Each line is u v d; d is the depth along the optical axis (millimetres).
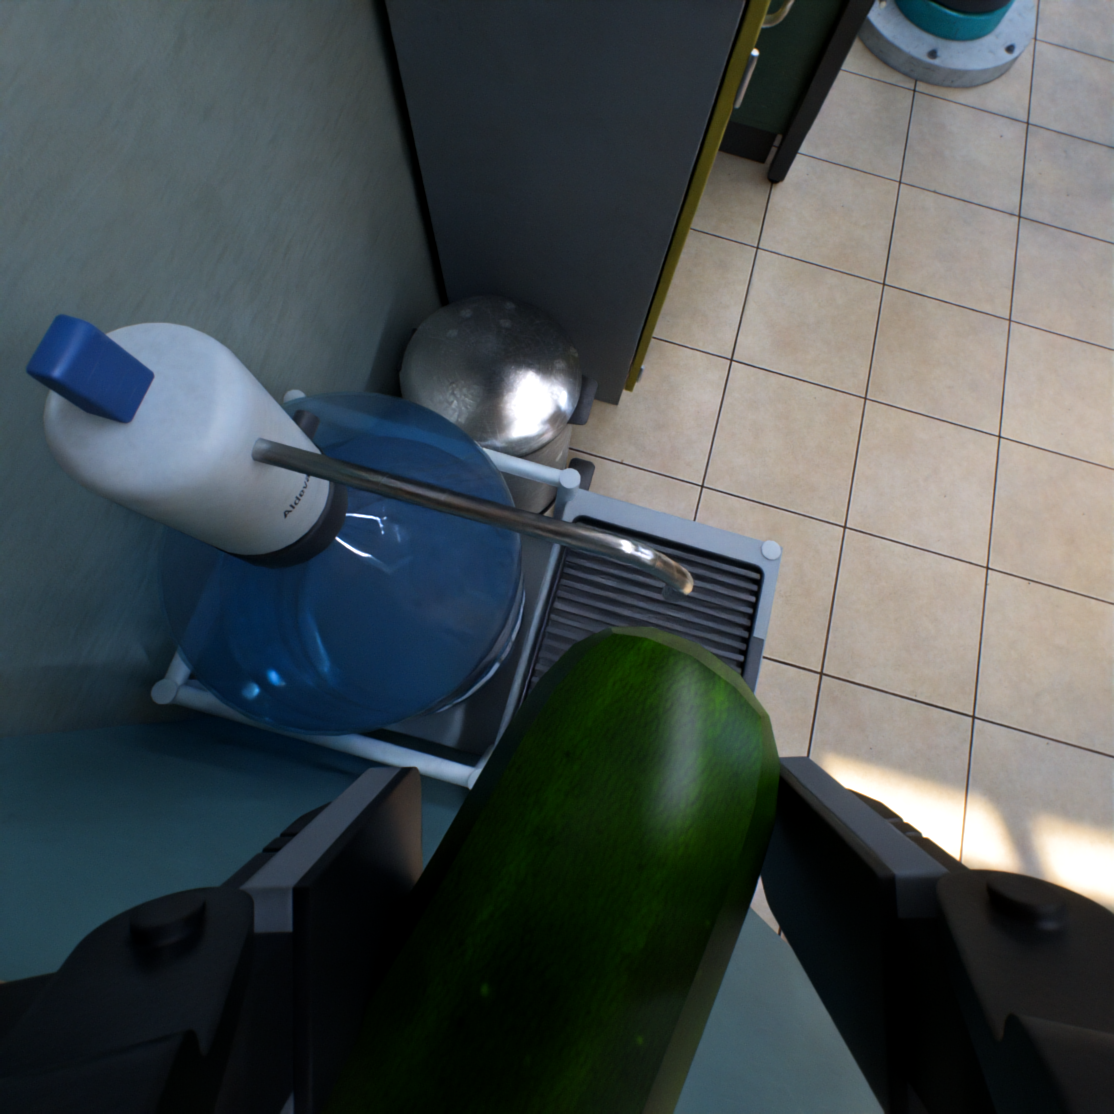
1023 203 1398
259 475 233
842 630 1110
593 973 60
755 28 505
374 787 78
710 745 68
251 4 437
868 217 1355
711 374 1225
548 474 585
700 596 592
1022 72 1504
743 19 503
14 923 199
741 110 1260
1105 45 1550
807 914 70
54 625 419
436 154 721
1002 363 1283
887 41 1440
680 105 584
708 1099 210
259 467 231
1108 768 1081
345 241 663
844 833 61
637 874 63
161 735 495
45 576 401
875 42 1462
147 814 322
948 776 1057
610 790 65
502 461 585
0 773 320
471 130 676
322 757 586
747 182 1355
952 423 1238
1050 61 1521
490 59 592
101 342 184
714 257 1298
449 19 566
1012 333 1304
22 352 343
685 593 244
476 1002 61
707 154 626
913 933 50
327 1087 56
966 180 1403
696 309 1262
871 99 1445
